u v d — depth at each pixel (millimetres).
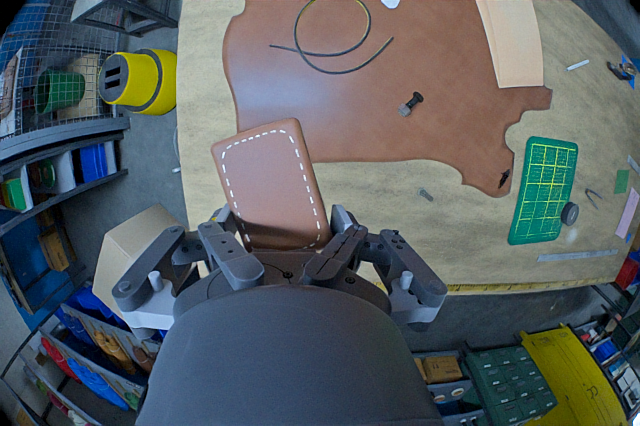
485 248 548
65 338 1596
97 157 1112
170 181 1378
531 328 1935
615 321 1539
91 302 1510
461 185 482
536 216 501
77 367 1000
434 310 90
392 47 372
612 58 268
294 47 378
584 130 394
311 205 146
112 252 1013
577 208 460
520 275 585
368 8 341
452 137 438
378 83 403
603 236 522
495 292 611
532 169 452
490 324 1868
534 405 1159
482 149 444
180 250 112
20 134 452
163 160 1319
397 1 327
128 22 803
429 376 1714
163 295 79
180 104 423
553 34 304
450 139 440
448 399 1665
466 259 563
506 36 314
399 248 118
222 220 130
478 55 362
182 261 115
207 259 122
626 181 427
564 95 367
